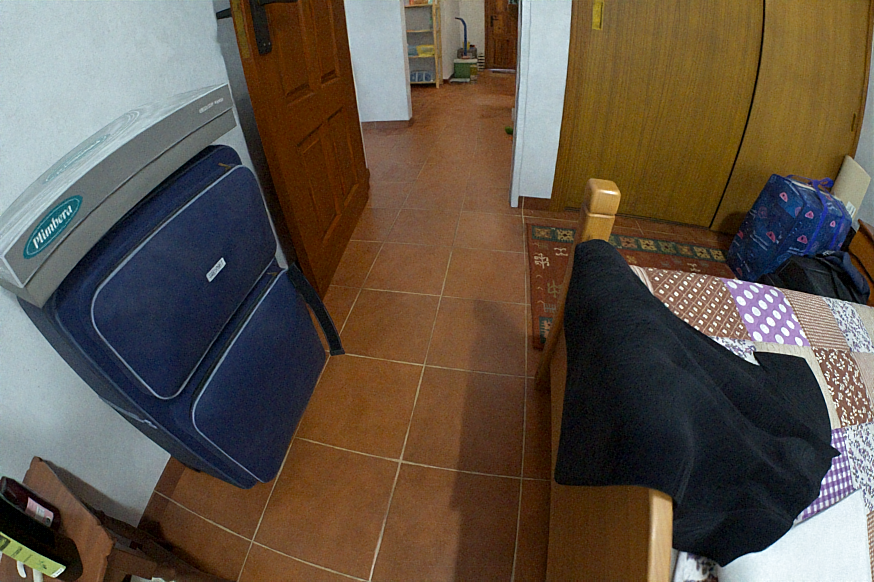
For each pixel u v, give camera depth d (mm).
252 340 658
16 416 337
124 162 364
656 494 269
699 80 1142
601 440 370
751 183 1348
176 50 648
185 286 473
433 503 792
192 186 535
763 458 281
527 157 1618
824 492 234
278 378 738
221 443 570
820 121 915
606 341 420
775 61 868
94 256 360
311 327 904
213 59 791
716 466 317
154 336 421
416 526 749
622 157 1526
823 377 378
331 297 1375
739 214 1489
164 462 772
